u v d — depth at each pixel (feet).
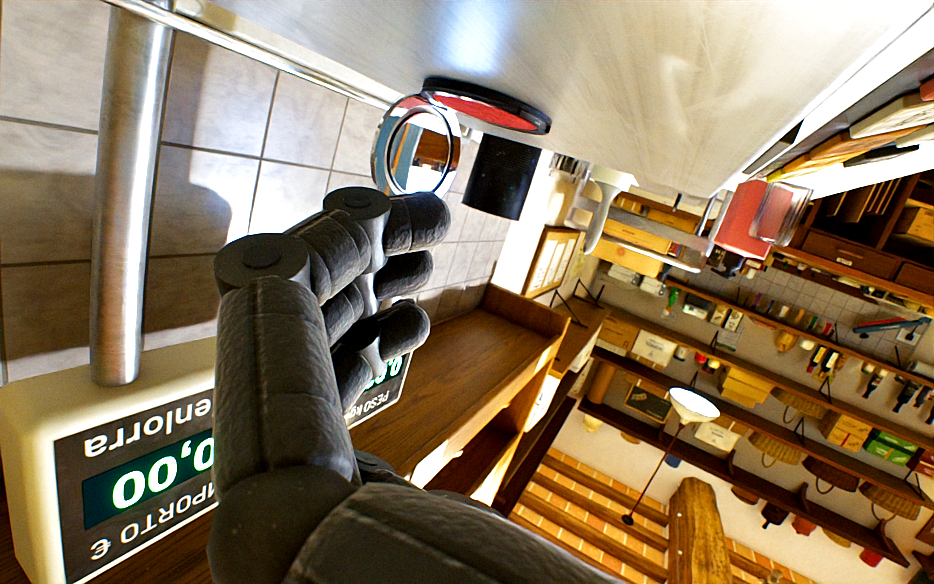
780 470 9.696
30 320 0.938
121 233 0.559
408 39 0.458
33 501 0.546
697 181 0.801
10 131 0.780
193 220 1.227
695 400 9.183
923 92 0.332
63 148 0.872
